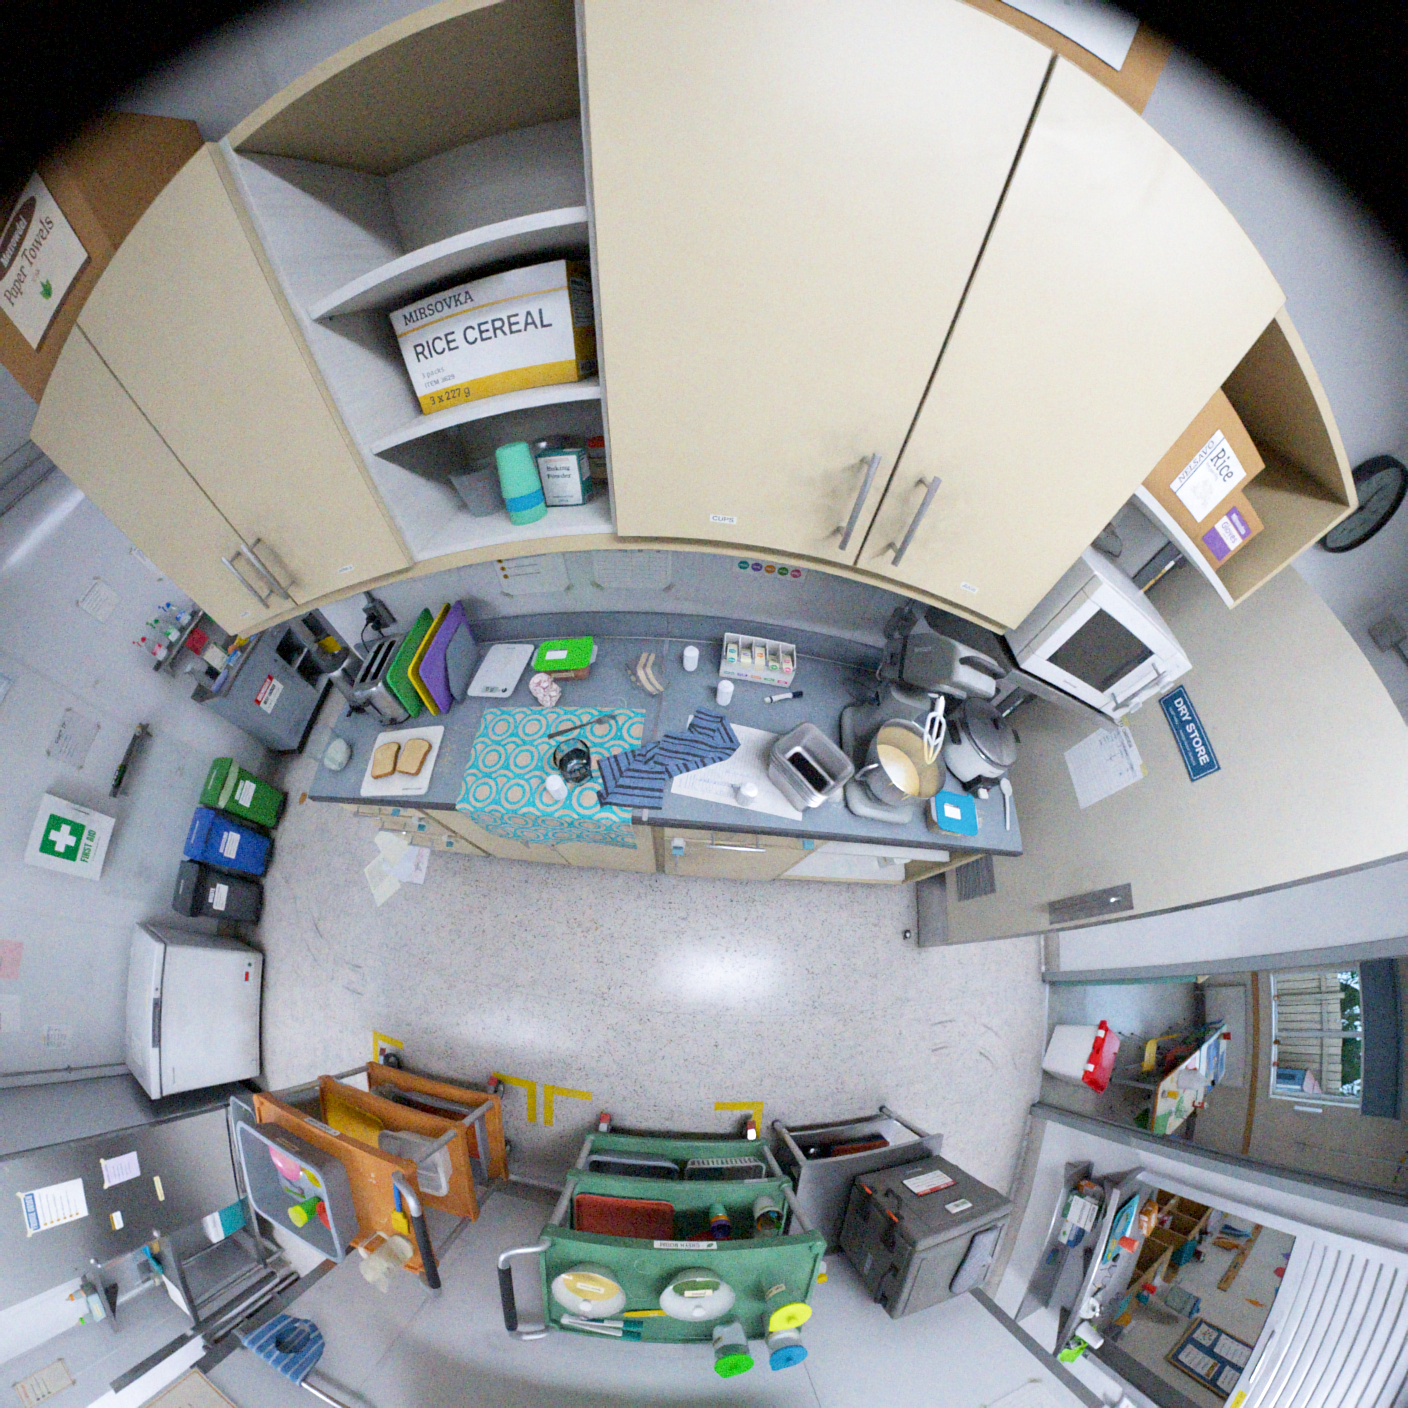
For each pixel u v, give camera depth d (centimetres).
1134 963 98.3
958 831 87.0
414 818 112.7
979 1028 158.2
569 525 47.4
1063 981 151.1
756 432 29.6
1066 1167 89.4
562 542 50.2
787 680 102.6
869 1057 155.8
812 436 28.7
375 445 25.0
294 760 194.0
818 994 165.9
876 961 170.9
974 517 32.2
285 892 164.4
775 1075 153.7
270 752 184.8
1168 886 43.8
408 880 173.4
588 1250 58.4
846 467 32.0
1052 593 38.9
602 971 166.5
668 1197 91.1
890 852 135.5
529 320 17.5
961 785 99.9
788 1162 125.9
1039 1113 129.1
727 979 167.5
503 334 18.7
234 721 138.4
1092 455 14.2
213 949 106.4
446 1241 62.8
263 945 151.4
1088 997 159.7
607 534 49.2
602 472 50.0
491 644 109.3
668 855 135.2
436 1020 153.1
